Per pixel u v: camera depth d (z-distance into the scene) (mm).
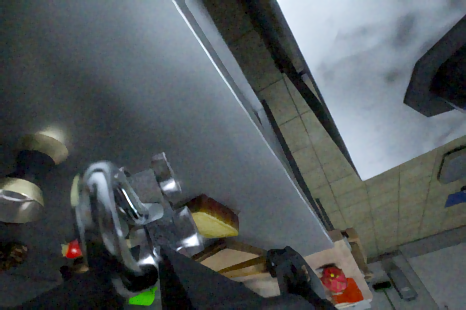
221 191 368
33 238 391
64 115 231
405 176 2120
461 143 1863
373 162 584
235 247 503
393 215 2750
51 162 245
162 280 89
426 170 2095
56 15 171
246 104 273
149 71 211
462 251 3264
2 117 224
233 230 407
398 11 322
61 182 301
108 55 196
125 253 52
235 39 1029
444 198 2600
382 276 3795
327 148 1670
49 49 187
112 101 228
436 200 2609
